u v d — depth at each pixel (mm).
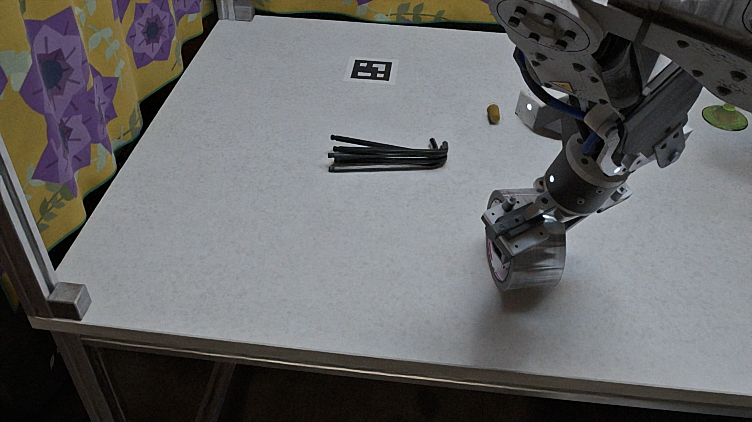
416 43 1145
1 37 618
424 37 1162
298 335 676
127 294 711
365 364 669
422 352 664
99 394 784
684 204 842
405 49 1128
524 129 958
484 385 686
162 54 1001
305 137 932
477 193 849
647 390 645
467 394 1554
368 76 1059
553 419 1508
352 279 735
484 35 1173
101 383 779
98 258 750
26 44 649
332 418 1500
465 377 664
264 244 773
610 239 791
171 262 748
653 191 860
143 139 921
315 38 1151
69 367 755
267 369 1594
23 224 625
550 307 710
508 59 1111
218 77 1048
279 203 827
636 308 711
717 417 1516
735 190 865
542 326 691
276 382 1568
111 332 686
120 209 812
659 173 889
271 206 822
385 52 1119
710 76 314
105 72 838
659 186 868
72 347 742
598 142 530
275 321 689
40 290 657
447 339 676
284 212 815
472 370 655
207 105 988
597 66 357
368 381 1575
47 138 705
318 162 890
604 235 796
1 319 1268
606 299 720
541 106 534
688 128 505
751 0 277
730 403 644
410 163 893
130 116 901
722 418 1514
